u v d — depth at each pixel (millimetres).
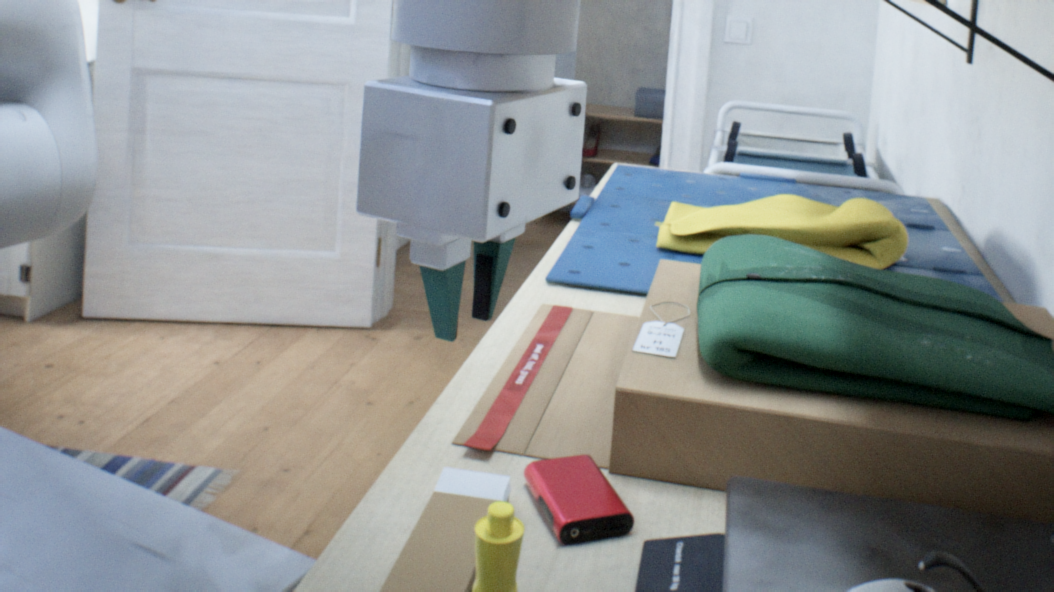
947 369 753
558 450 780
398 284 3615
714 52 3029
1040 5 1250
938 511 663
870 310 851
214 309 3129
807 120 2990
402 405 2687
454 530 634
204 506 2154
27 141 615
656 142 4726
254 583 660
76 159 638
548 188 403
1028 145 1251
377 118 379
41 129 627
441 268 377
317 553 2022
